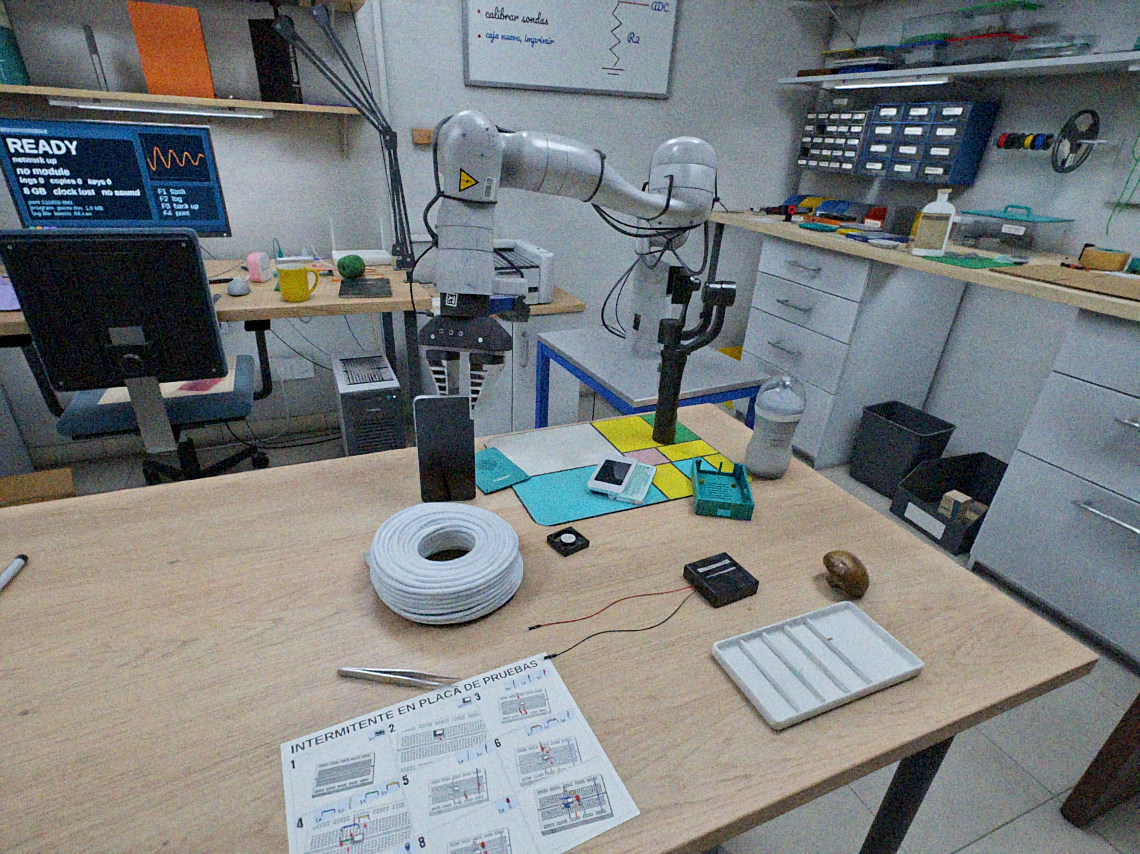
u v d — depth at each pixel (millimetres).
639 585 722
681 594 712
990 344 2354
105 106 1784
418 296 1894
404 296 1887
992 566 1898
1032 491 1760
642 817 481
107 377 1579
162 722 538
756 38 2677
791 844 1196
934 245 1928
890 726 565
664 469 968
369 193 2344
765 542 810
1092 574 1656
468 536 722
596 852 456
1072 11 1987
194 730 532
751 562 770
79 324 1506
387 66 2189
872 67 2358
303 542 768
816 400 2449
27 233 1405
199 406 1753
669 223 873
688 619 676
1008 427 2338
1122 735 1153
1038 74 2047
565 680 594
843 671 616
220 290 1850
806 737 551
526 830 468
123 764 503
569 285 2843
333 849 451
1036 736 1442
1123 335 1518
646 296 1304
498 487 892
